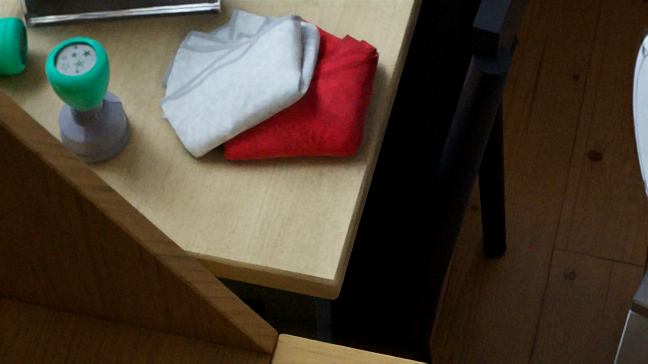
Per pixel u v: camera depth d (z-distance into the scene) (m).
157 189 1.060
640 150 0.942
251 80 1.050
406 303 1.264
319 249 1.036
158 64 1.114
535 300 1.867
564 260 1.894
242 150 1.059
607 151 1.974
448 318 1.855
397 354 1.346
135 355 1.003
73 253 0.944
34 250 0.953
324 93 1.059
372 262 1.367
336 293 1.038
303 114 1.054
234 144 1.060
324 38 1.104
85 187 0.877
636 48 2.057
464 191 1.105
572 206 1.932
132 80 1.107
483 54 0.981
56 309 1.021
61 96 1.010
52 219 0.912
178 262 0.938
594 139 1.983
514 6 0.996
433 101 1.453
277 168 1.068
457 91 1.425
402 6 1.139
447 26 1.497
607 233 1.913
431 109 1.448
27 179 0.876
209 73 1.077
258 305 1.346
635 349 1.112
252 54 1.067
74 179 0.870
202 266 0.957
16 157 0.857
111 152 1.065
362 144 1.077
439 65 1.474
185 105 1.076
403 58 1.128
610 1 2.098
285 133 1.055
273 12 1.137
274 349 1.011
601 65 2.042
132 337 1.010
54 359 1.002
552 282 1.879
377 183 1.407
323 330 1.179
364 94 1.065
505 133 1.987
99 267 0.952
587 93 2.019
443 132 1.388
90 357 1.002
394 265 1.365
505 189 1.945
